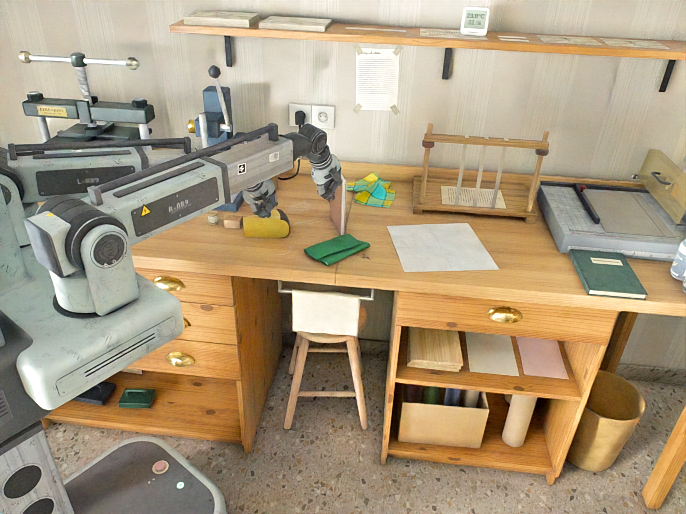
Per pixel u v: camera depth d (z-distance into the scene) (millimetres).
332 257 1551
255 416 2094
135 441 1761
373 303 2402
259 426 2159
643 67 1787
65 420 2129
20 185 1104
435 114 1944
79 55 1735
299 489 1926
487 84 1871
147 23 1895
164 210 1024
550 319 1579
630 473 2025
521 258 1608
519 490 1949
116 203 959
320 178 1448
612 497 1937
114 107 1796
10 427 907
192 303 1675
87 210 918
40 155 1155
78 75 1769
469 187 1949
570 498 1928
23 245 1159
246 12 1840
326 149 1370
